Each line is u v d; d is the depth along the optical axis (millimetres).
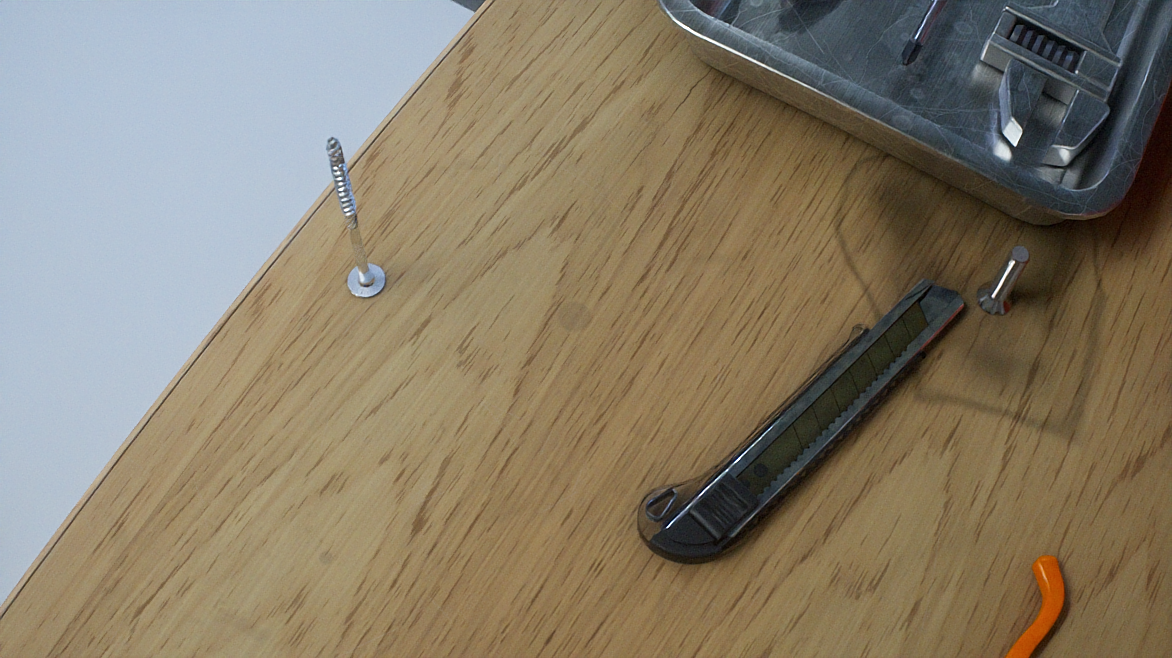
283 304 510
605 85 556
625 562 470
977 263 524
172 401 492
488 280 516
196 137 698
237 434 487
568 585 466
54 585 459
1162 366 506
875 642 458
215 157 693
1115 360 507
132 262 665
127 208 679
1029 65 547
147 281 661
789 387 500
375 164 538
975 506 480
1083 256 527
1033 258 526
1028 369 505
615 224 528
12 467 616
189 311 654
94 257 666
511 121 548
